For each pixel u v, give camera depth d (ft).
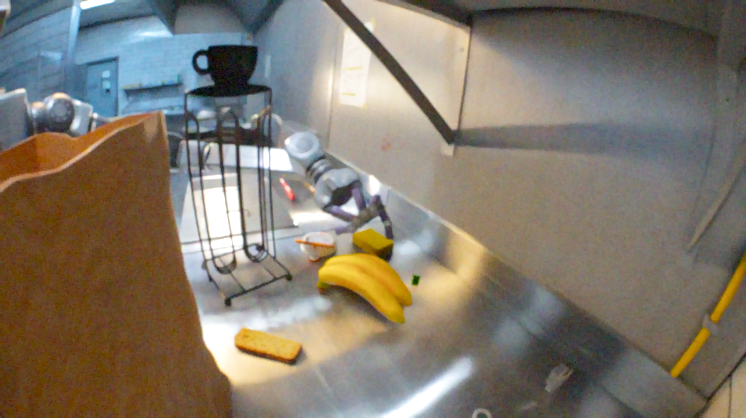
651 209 0.889
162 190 0.577
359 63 2.931
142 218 0.434
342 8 1.231
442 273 2.058
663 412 0.623
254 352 1.208
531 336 1.465
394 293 1.521
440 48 1.911
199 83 14.442
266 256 1.816
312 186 3.480
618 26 0.825
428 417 1.001
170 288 0.527
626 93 0.907
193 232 2.118
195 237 2.054
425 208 2.330
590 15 0.934
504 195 1.669
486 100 1.668
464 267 1.961
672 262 0.788
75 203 0.180
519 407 1.016
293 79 5.127
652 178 0.870
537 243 1.495
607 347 1.037
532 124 1.421
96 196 0.226
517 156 1.547
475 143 1.810
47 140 0.404
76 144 0.433
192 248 1.945
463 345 1.415
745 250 0.390
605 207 1.111
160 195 0.559
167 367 0.371
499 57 1.507
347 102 3.283
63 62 2.965
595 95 1.057
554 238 1.393
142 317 0.342
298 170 2.134
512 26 1.364
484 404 1.054
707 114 0.547
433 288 1.884
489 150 1.720
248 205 2.733
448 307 1.711
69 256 0.166
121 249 0.311
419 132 2.282
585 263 1.229
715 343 0.485
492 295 1.755
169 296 0.515
